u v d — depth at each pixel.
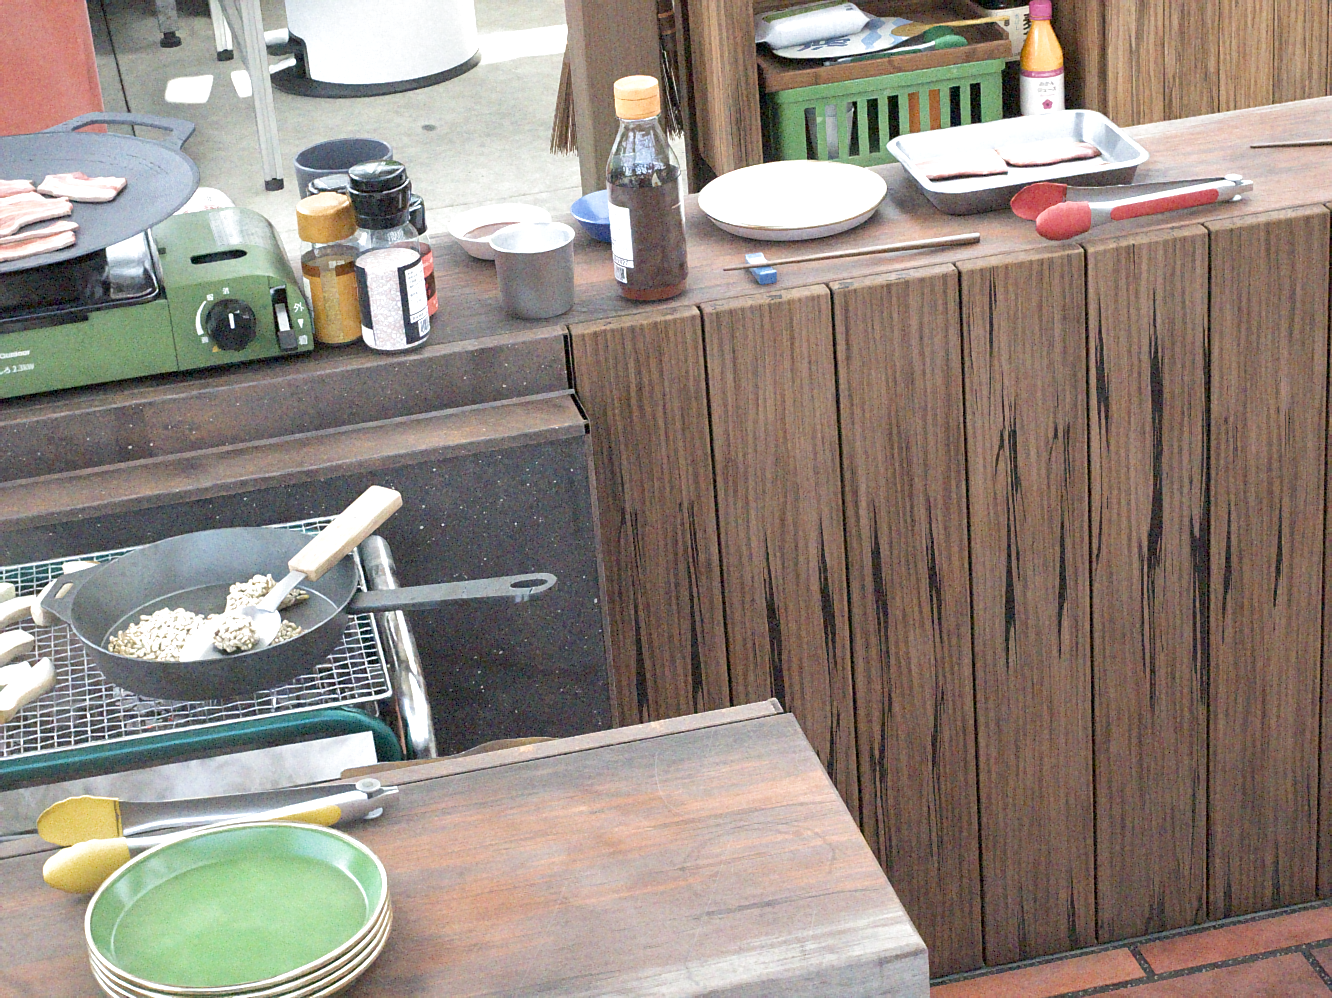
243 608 2.134
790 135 4.453
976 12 4.578
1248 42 4.537
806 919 1.691
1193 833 2.858
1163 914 2.889
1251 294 2.632
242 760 2.058
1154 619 2.747
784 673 2.679
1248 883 2.898
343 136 5.257
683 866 1.749
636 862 1.757
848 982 1.659
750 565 2.625
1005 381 2.610
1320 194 2.648
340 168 2.632
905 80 4.453
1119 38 4.485
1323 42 4.567
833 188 2.742
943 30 4.518
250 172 5.122
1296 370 2.674
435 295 2.536
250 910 1.698
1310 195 2.648
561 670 2.554
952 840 2.795
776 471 2.593
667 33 4.706
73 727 2.206
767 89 4.408
